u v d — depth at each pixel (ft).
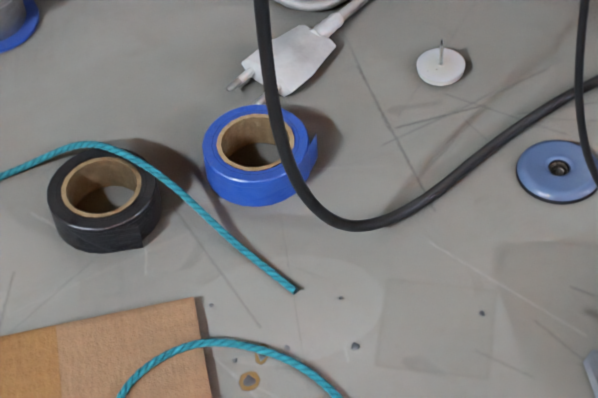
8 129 2.056
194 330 1.750
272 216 1.899
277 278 1.805
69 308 1.807
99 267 1.853
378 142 1.988
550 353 1.708
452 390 1.679
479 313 1.756
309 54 2.075
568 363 1.697
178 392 1.685
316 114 2.037
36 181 1.976
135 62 2.146
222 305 1.794
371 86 2.073
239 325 1.769
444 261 1.822
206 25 2.199
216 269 1.837
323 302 1.786
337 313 1.772
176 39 2.179
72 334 1.759
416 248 1.841
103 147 1.915
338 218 1.751
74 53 2.170
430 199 1.884
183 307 1.778
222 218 1.902
